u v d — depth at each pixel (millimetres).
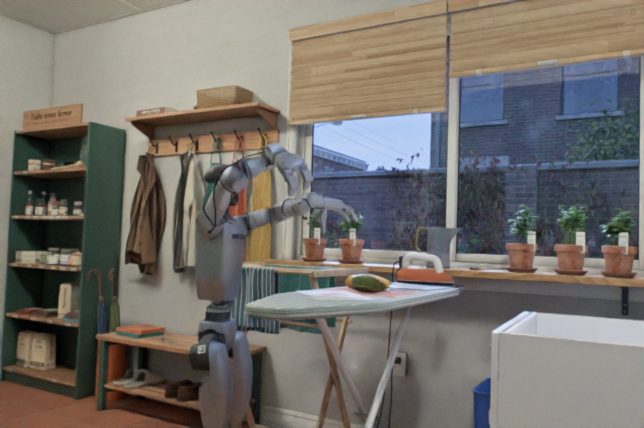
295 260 3106
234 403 2054
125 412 3359
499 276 2419
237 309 2433
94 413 3322
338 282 3032
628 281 2177
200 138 3552
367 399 2912
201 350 1837
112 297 3819
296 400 3123
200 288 1927
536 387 1481
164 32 3790
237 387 2051
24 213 4125
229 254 1919
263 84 3354
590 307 2419
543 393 1472
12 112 4098
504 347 1523
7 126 4067
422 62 2803
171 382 3491
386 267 2681
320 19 3179
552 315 2018
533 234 2401
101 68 4091
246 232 2130
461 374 2678
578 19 2455
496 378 1529
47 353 3937
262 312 1408
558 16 2513
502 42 2611
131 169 3878
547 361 1472
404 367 2778
